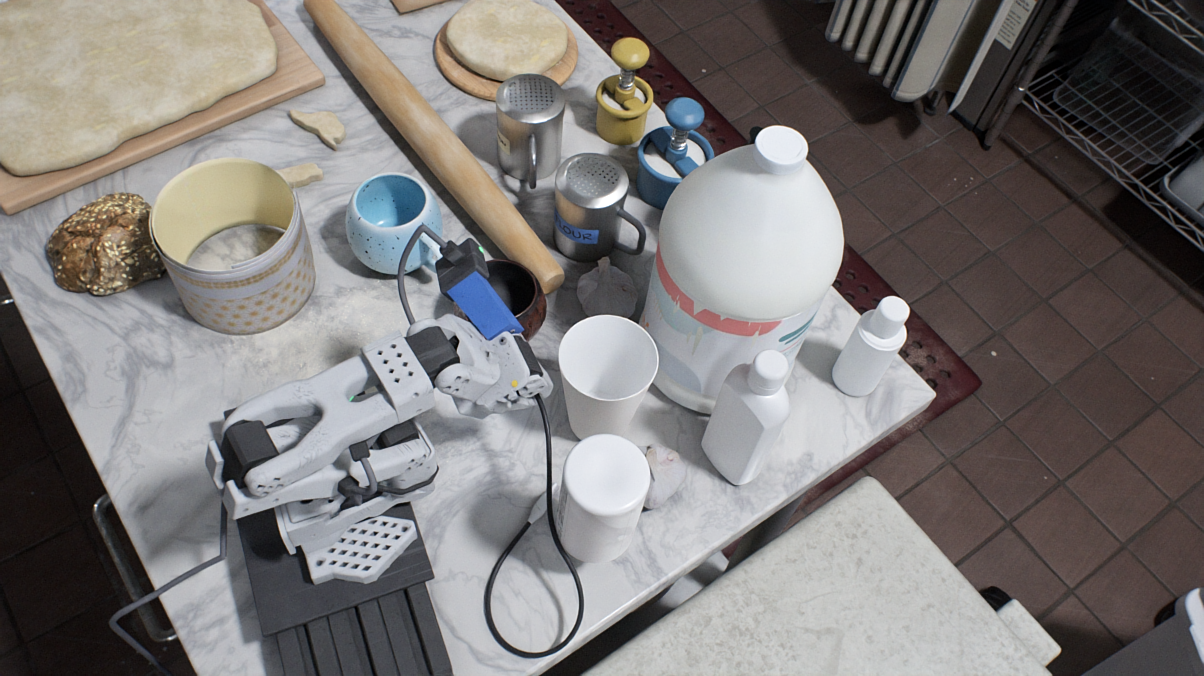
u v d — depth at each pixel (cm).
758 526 127.7
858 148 239.9
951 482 193.4
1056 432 201.4
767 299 77.4
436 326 67.5
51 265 97.5
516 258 98.6
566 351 85.7
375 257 95.2
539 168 106.4
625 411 84.4
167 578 82.0
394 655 76.1
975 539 187.3
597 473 72.4
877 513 93.8
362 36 112.2
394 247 94.1
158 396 90.8
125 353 92.9
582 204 94.9
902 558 91.6
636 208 107.1
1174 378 210.7
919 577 90.7
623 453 73.1
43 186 100.6
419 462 71.3
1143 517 192.6
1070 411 204.3
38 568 171.1
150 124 104.4
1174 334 217.0
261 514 80.7
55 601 168.3
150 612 91.2
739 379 80.4
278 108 110.9
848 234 225.2
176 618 80.3
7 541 173.2
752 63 253.3
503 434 91.4
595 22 255.1
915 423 199.1
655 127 113.8
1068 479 196.0
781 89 249.0
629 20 258.6
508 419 92.3
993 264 223.8
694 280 78.6
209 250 99.9
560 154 108.4
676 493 89.6
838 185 233.0
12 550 172.4
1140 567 186.9
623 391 92.3
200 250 99.8
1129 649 154.2
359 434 64.5
